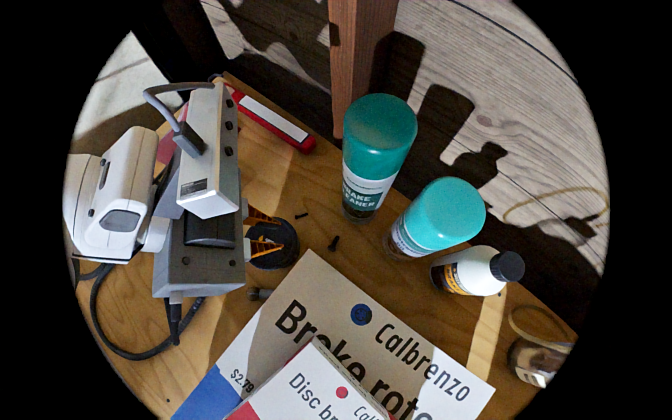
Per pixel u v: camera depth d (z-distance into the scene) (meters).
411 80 0.343
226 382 0.274
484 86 0.273
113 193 0.127
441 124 0.372
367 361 0.281
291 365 0.231
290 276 0.313
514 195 0.374
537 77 0.218
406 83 0.354
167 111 0.101
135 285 0.388
